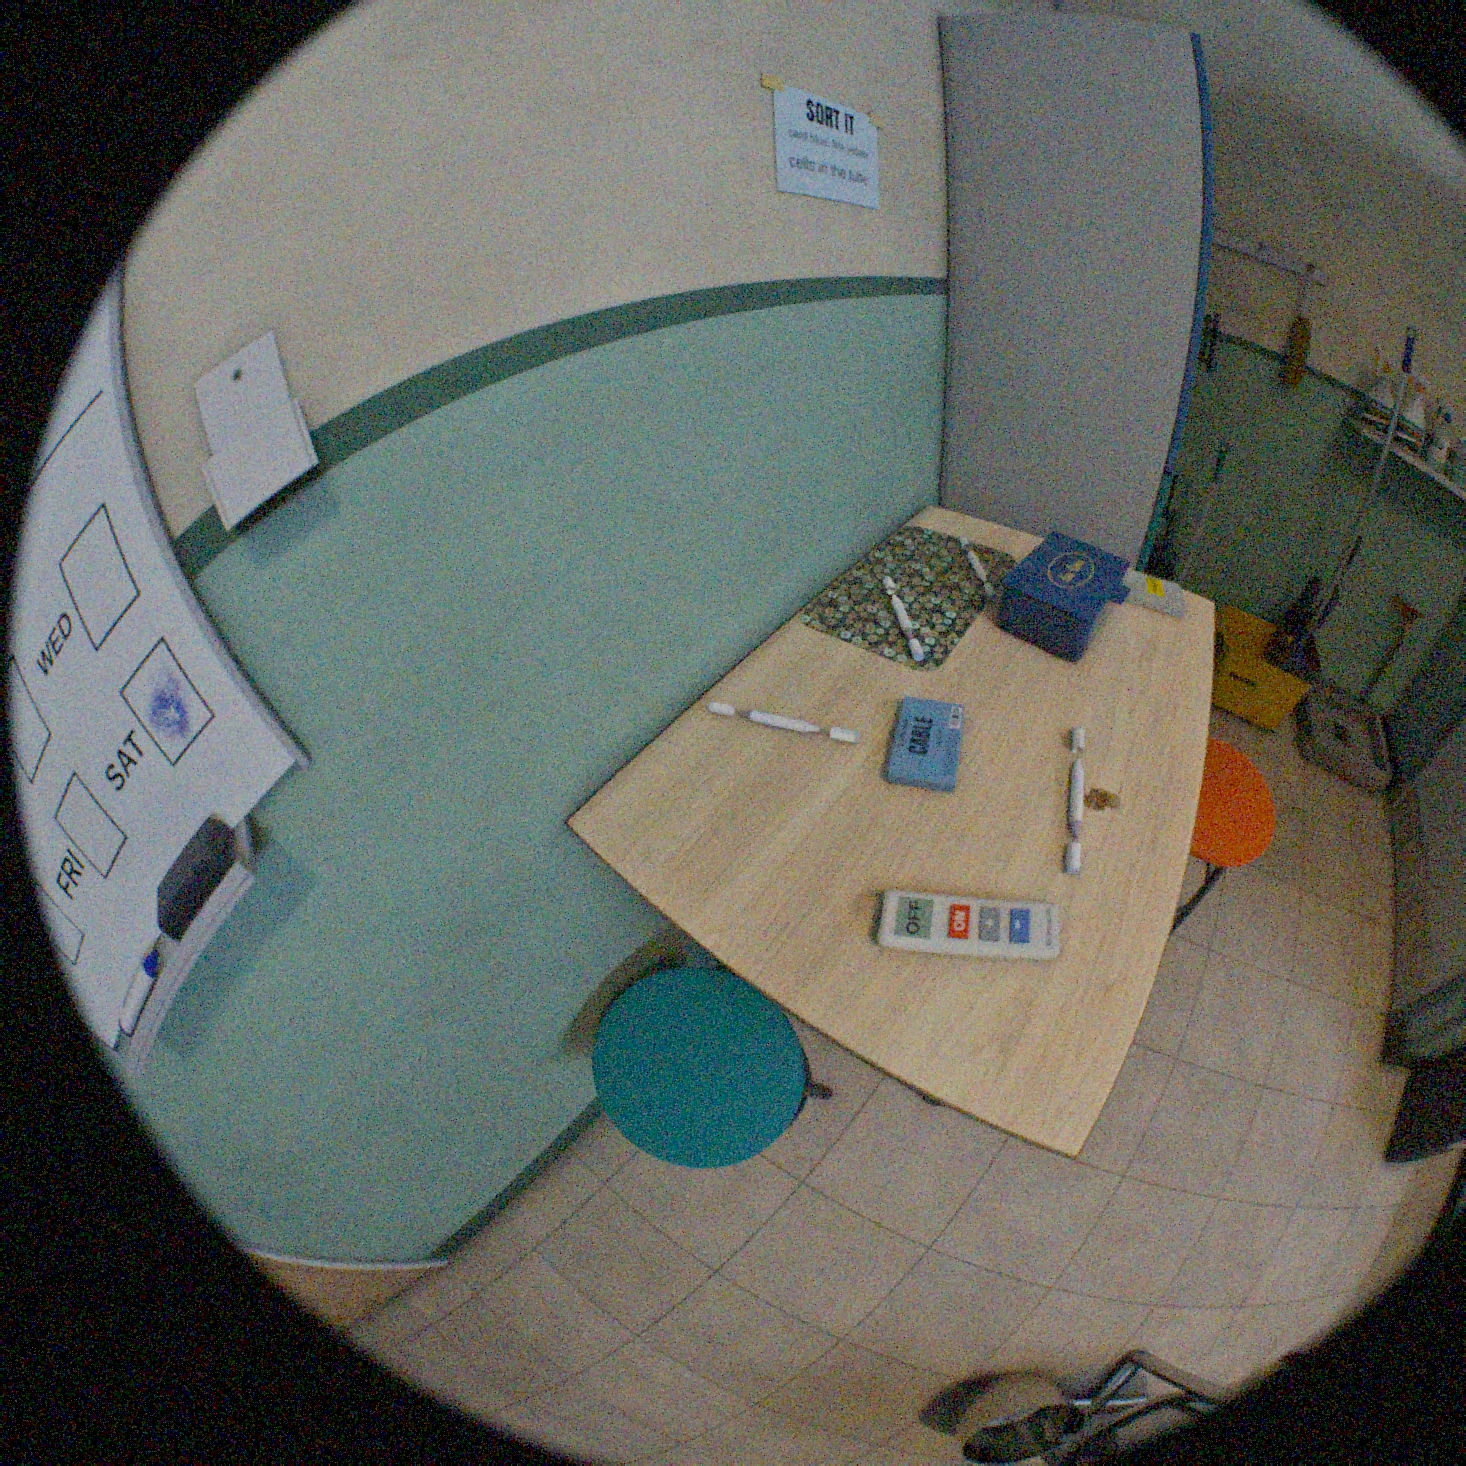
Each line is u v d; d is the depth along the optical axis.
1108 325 0.612
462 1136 0.419
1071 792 0.483
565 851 0.508
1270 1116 0.562
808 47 0.261
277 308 0.109
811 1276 0.501
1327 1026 0.666
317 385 0.164
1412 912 0.712
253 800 0.186
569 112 0.179
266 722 0.191
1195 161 0.334
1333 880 0.959
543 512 0.359
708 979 0.623
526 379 0.294
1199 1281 0.288
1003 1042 0.323
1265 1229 0.321
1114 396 0.683
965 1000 0.353
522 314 0.264
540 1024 0.539
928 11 0.296
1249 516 1.337
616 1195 0.611
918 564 0.808
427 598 0.298
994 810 0.484
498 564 0.342
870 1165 0.696
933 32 0.337
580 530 0.397
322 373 0.163
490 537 0.327
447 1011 0.392
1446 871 0.622
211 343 0.077
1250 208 0.692
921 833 0.472
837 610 0.727
